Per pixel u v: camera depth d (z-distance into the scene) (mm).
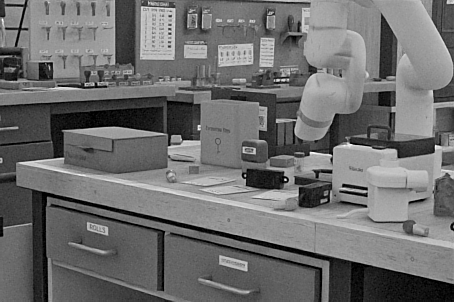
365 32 5630
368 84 4997
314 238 1659
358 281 1659
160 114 4083
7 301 2352
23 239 2367
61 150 4332
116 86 3915
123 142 2153
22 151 3562
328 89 1991
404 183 1624
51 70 3722
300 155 2185
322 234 1645
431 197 1901
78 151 2249
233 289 1784
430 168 1859
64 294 2328
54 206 2256
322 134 2098
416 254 1513
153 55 4476
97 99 3763
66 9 4056
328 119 2043
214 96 2562
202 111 2312
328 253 1639
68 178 2155
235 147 2244
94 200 2094
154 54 4480
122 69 4097
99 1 4174
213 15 4727
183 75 4624
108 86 3890
